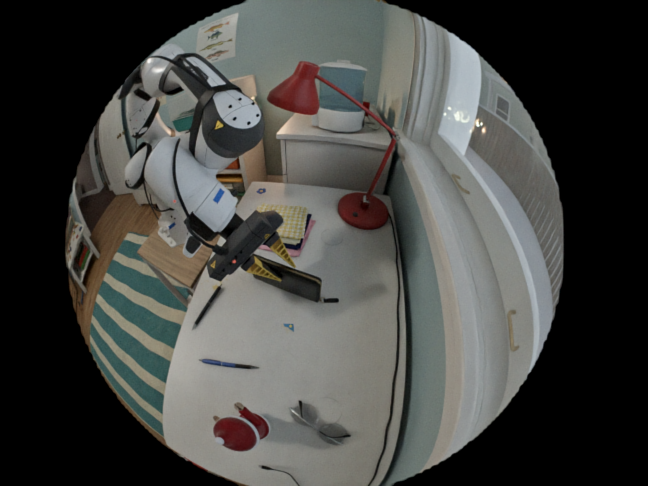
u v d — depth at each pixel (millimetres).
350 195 698
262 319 440
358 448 249
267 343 405
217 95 207
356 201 675
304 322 440
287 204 687
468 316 214
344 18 693
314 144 743
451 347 252
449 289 257
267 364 375
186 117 1042
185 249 305
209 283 489
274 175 1862
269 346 401
